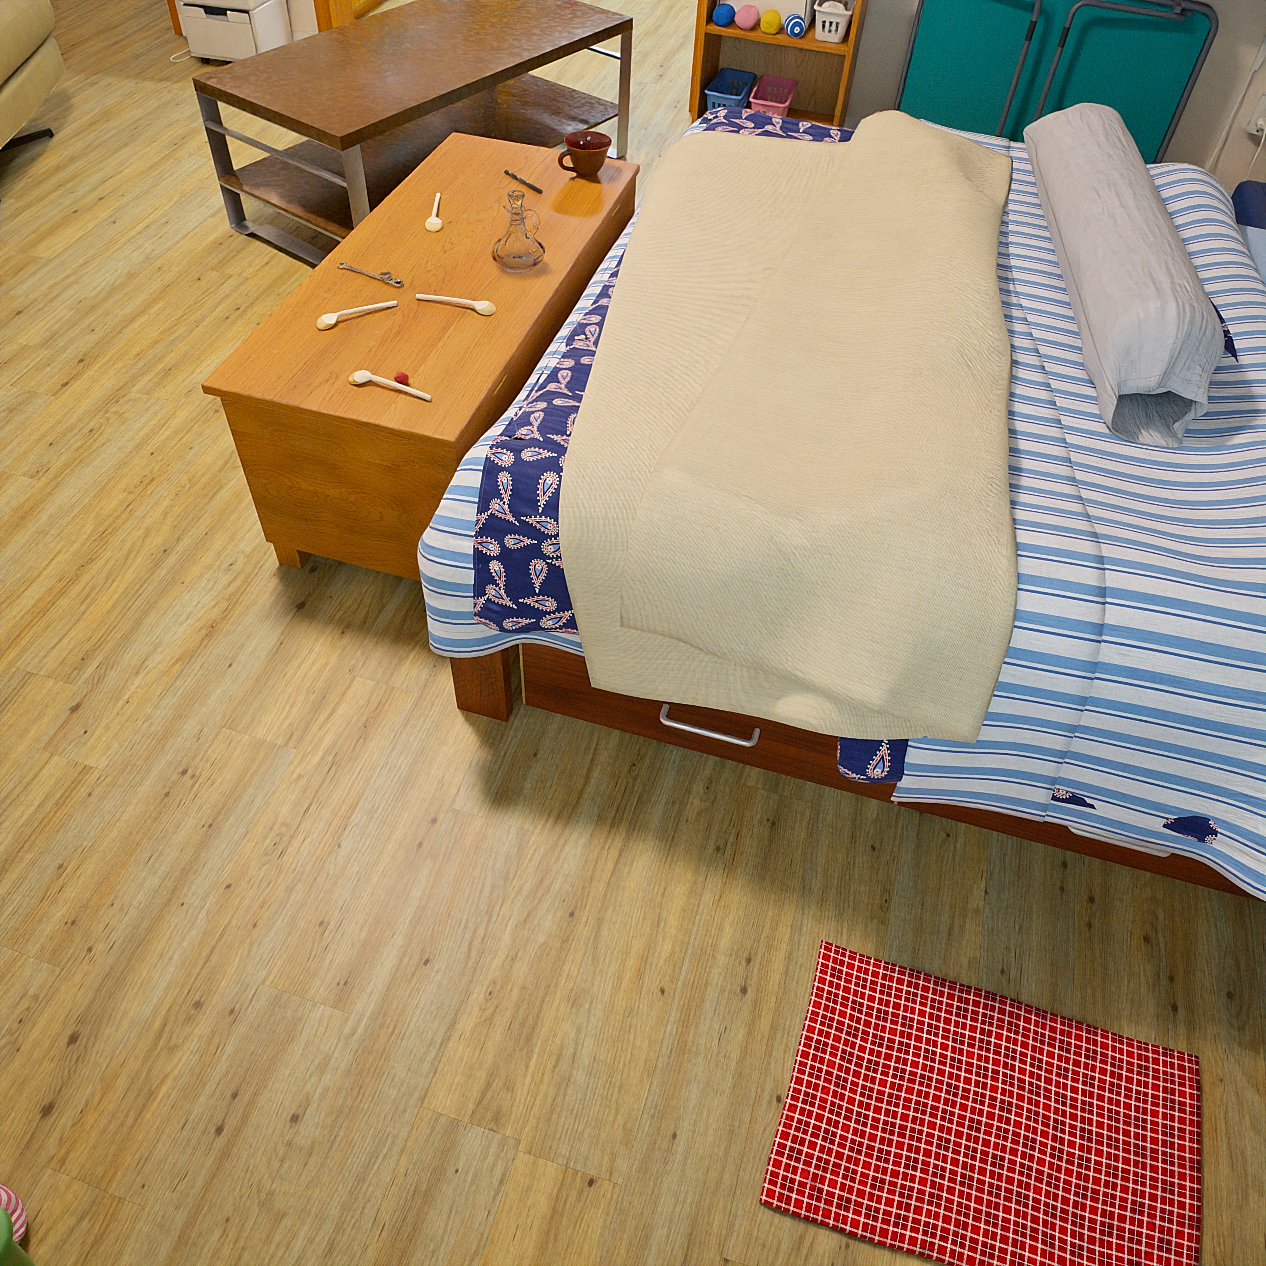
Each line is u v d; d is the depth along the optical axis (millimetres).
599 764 1770
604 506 1390
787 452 1457
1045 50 3037
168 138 3310
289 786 1710
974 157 2083
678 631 1433
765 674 1432
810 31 3134
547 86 3312
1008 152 2139
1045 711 1306
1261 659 1232
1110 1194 1340
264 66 2644
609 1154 1357
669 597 1394
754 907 1607
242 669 1867
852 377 1583
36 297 2651
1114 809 1368
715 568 1355
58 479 2183
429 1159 1341
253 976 1492
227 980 1486
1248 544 1317
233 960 1507
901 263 1772
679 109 3627
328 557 1966
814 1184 1333
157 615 1942
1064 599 1265
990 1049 1466
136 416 2336
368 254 1983
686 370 1600
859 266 1809
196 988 1475
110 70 3686
